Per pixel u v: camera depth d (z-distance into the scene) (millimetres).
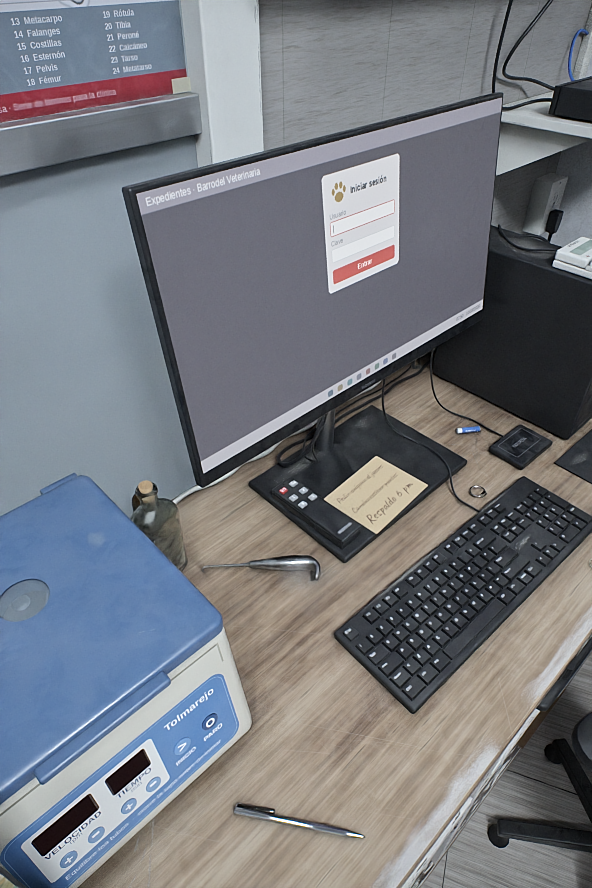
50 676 494
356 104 818
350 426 1055
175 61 629
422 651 716
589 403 1010
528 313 975
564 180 1290
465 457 1009
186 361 615
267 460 1006
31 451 744
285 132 757
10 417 700
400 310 839
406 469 968
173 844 578
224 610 781
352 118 826
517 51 1015
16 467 740
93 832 519
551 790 1551
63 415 751
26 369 685
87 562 585
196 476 697
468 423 1080
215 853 572
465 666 718
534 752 1624
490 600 774
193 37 615
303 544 865
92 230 658
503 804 1526
